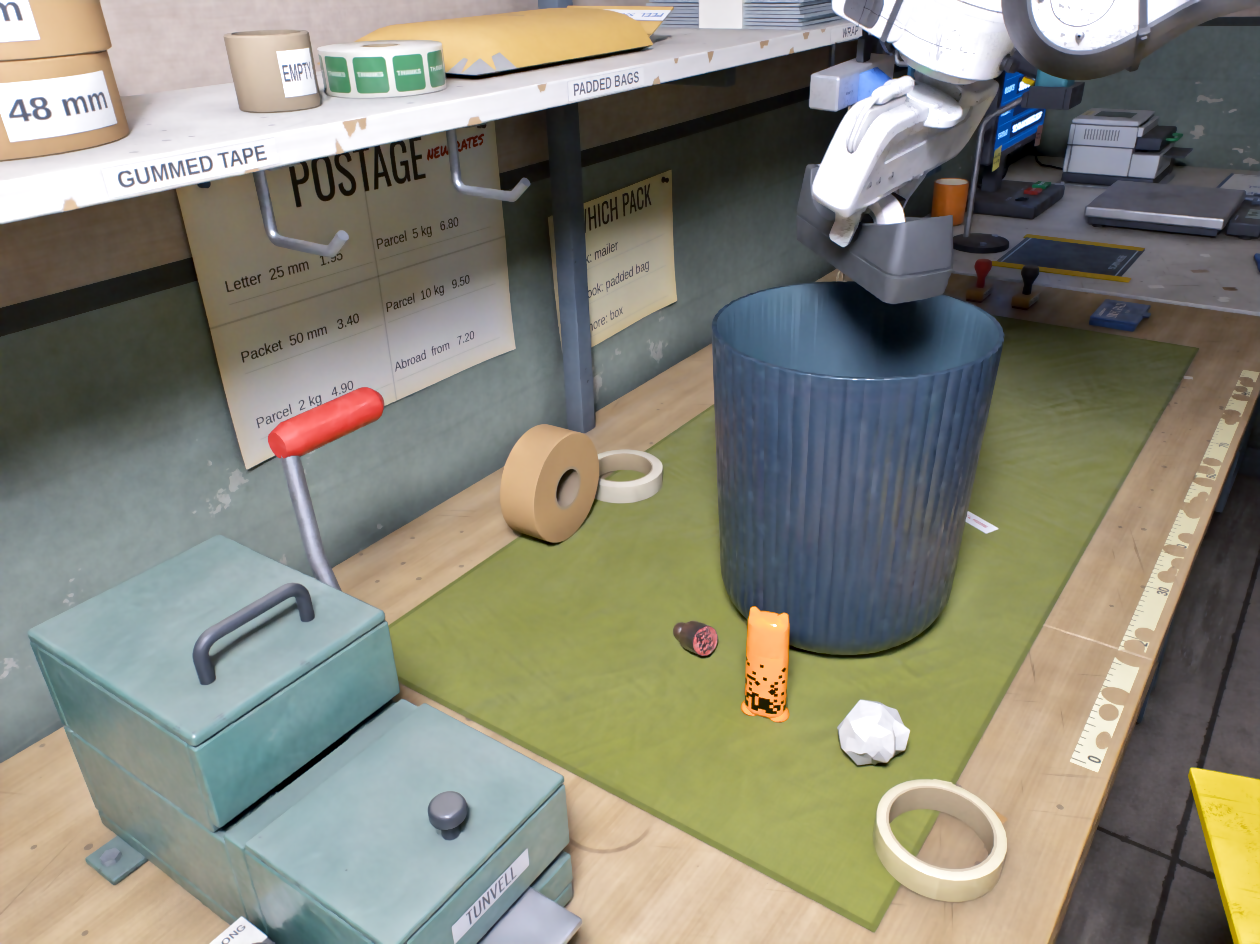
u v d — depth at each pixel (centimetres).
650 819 79.1
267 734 65.1
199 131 62.2
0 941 71.7
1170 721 214.2
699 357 166.2
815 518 84.9
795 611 90.8
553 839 67.5
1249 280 191.5
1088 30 55.7
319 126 63.6
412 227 112.1
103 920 72.8
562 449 110.7
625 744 86.3
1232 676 226.4
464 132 115.0
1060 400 146.2
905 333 98.6
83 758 75.2
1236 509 289.8
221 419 98.6
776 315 99.1
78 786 84.5
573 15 96.3
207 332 95.0
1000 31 67.5
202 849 67.6
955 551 91.7
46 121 55.0
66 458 87.1
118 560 93.6
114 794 74.4
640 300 153.9
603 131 136.2
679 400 150.9
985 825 75.5
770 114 172.7
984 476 126.7
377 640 71.4
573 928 64.7
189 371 94.5
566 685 93.4
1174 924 171.5
